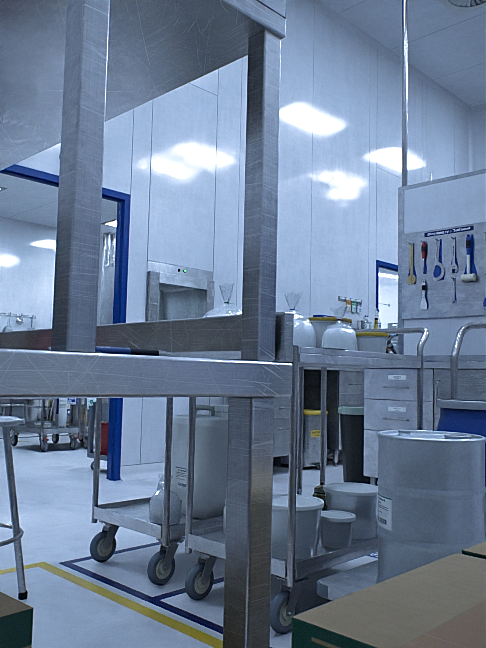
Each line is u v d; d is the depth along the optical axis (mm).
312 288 6453
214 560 2273
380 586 566
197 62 848
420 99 8194
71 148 578
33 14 743
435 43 7453
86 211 577
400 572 1715
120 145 4855
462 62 7881
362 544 2192
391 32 7239
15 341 1230
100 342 1023
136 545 2936
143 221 4981
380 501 1809
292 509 1945
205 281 5373
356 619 487
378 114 7467
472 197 4311
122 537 3074
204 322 852
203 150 5464
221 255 5565
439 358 4375
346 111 7005
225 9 724
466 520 1689
